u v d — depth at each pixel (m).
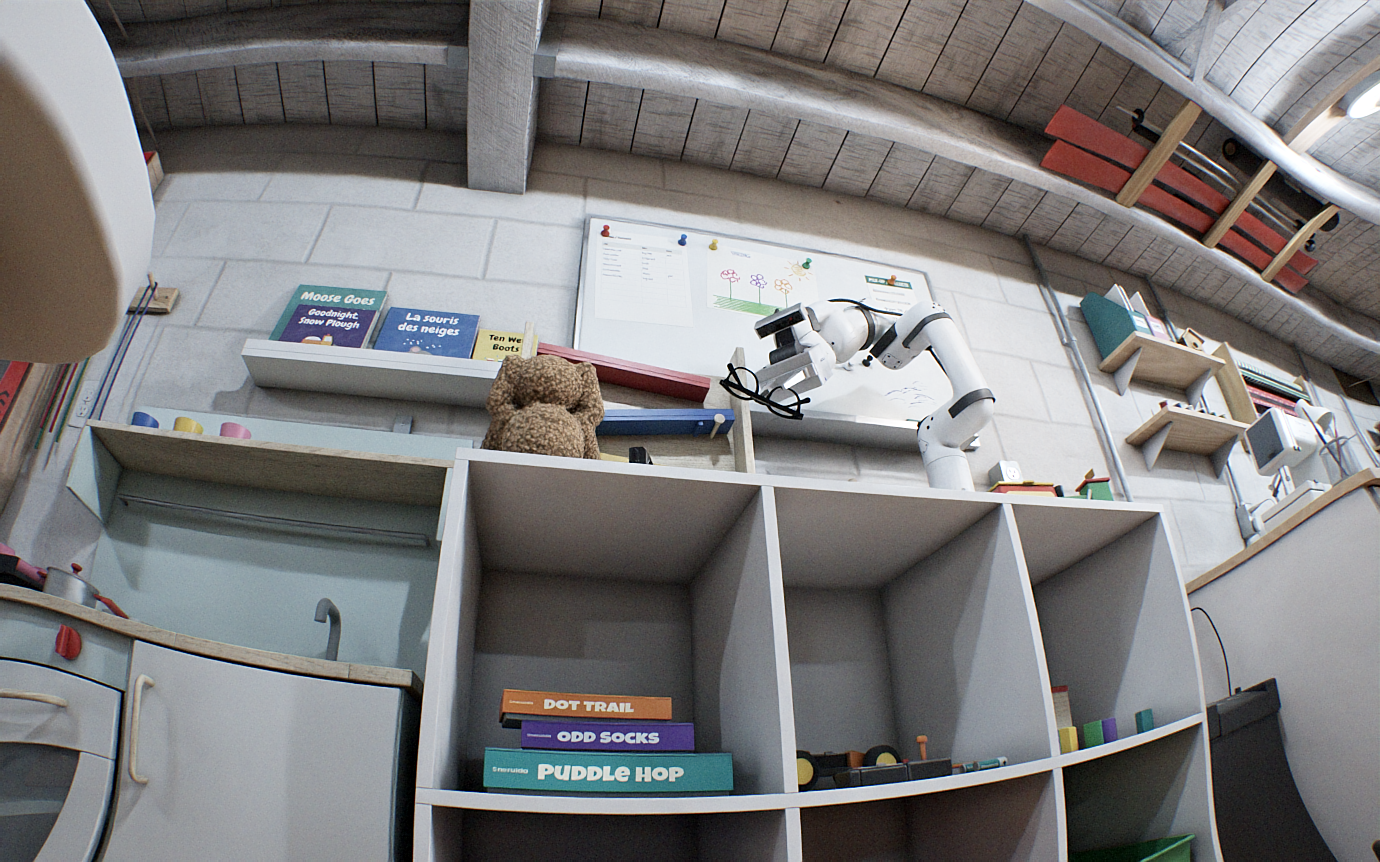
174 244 1.262
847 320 1.209
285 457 0.946
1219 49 1.241
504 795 0.572
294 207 1.391
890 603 1.160
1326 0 1.117
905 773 0.726
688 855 0.901
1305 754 0.869
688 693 1.036
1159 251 1.984
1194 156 1.596
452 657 0.708
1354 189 1.422
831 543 0.990
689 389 1.144
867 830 0.969
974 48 1.424
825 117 1.387
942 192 1.841
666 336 1.402
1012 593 0.839
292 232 1.351
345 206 1.423
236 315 1.210
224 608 0.919
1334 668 0.850
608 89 1.558
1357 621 0.826
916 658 1.050
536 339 1.323
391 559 1.036
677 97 1.584
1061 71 1.443
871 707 1.085
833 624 1.153
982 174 1.775
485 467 0.760
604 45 1.314
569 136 1.678
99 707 0.513
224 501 1.008
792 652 1.110
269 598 0.950
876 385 1.465
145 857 0.450
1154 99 1.454
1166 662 0.882
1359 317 2.084
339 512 1.054
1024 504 0.895
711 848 0.838
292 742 0.579
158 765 0.510
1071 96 1.506
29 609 0.544
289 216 1.374
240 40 1.123
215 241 1.292
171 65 1.084
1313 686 0.882
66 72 0.071
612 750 0.713
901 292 1.656
